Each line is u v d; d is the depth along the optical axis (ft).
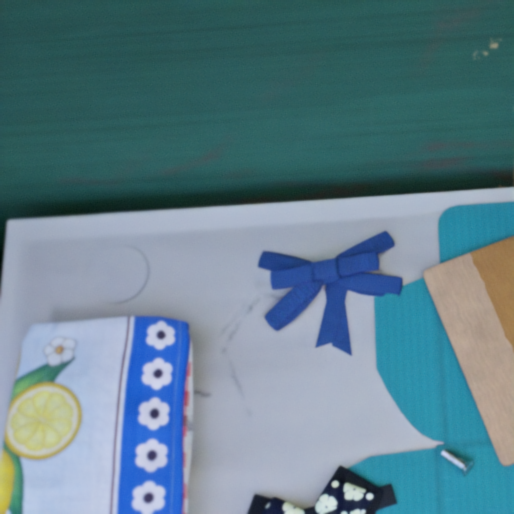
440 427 3.267
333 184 3.670
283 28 2.803
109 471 3.122
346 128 3.313
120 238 3.531
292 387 3.337
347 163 3.531
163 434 3.166
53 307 3.456
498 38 2.901
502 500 3.184
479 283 3.407
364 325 3.398
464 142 3.440
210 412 3.319
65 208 3.733
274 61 2.945
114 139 3.300
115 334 3.280
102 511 3.093
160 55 2.889
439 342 3.360
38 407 3.190
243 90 3.076
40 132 3.237
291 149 3.420
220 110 3.172
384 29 2.832
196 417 3.315
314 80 3.046
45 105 3.095
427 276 3.421
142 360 3.236
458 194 3.542
